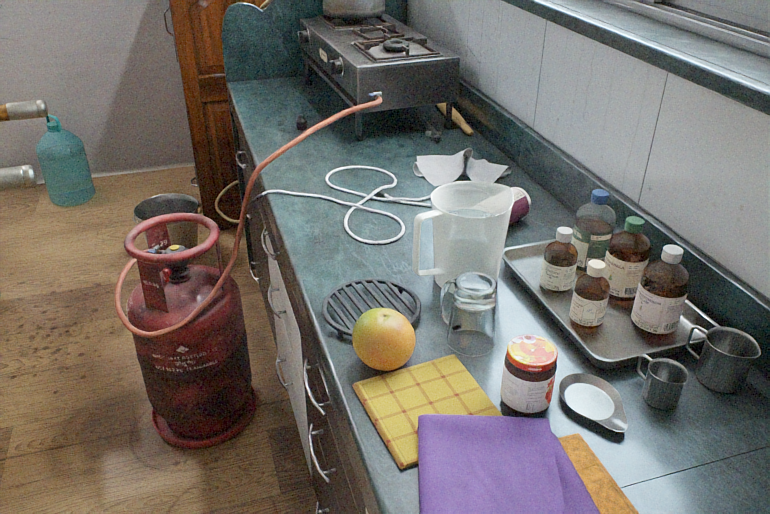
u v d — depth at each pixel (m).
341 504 1.357
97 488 1.873
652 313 1.129
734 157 1.090
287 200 1.608
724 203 1.127
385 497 0.875
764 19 1.211
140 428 2.066
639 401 1.028
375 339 1.033
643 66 1.270
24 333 2.467
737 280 1.116
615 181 1.410
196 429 1.998
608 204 1.415
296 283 1.339
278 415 2.114
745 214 1.087
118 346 2.404
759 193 1.053
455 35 2.090
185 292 1.806
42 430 2.058
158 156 3.686
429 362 1.092
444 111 2.089
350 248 1.417
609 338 1.157
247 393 2.040
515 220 1.481
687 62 1.121
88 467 1.936
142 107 3.529
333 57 1.991
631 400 1.029
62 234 3.095
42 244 3.017
